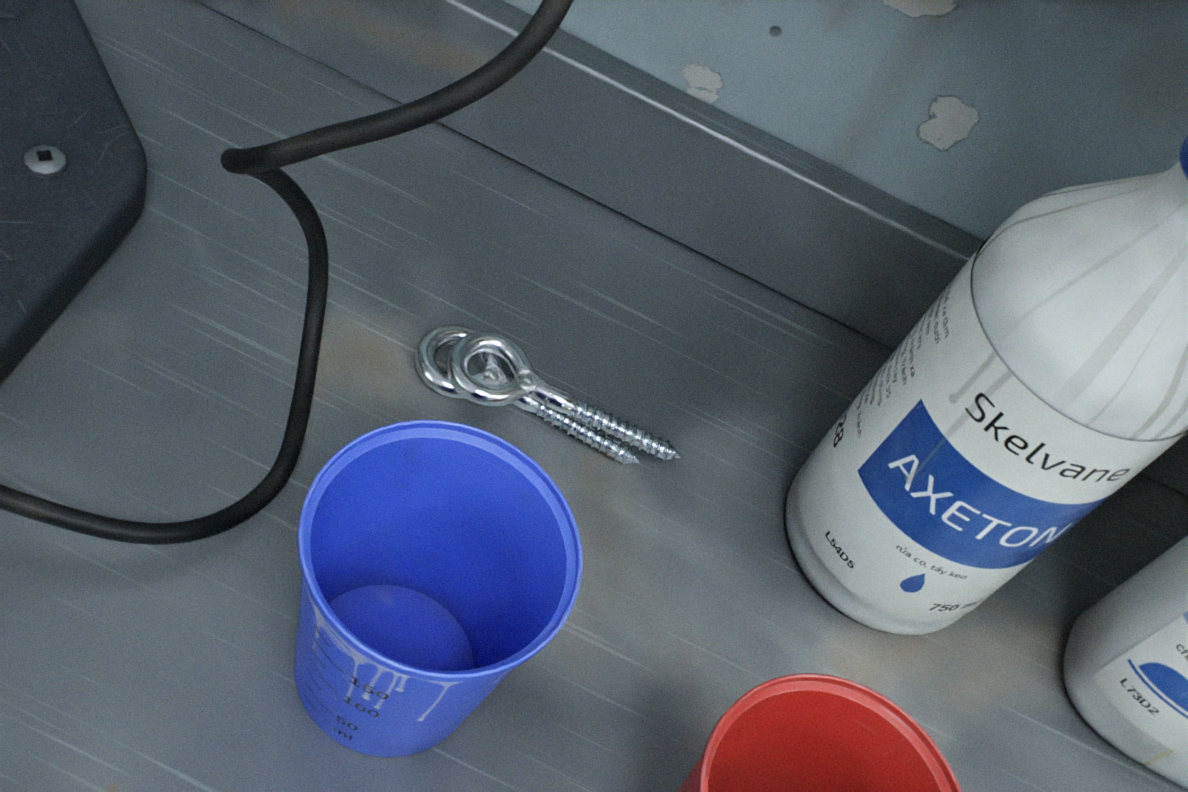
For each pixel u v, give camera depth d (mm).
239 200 509
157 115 520
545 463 484
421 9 521
